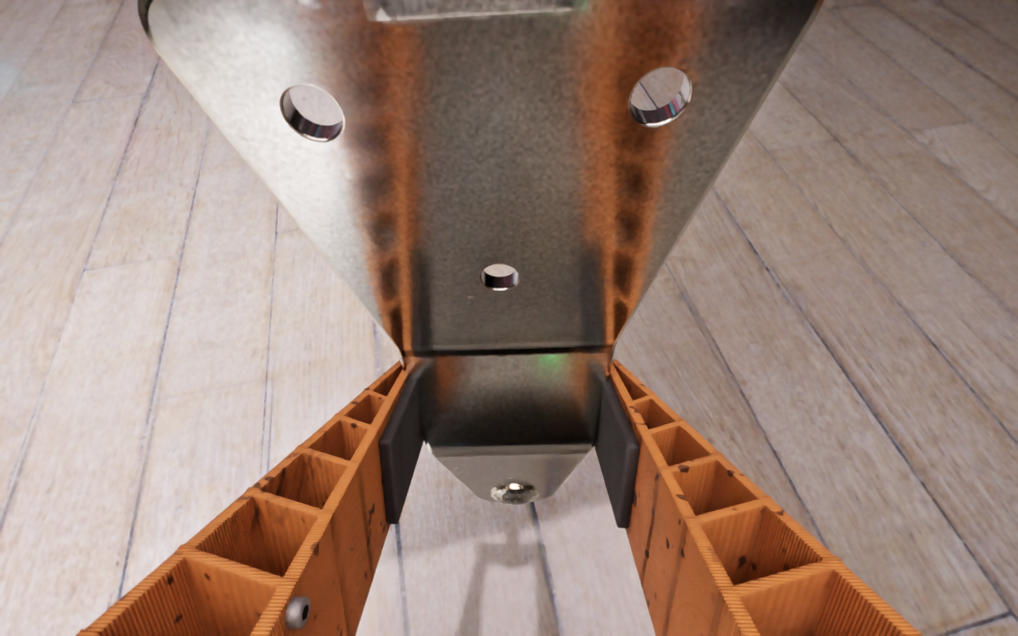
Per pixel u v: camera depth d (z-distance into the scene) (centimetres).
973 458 23.0
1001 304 28.0
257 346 26.7
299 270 29.8
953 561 20.5
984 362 25.9
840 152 35.9
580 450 9.7
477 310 8.0
